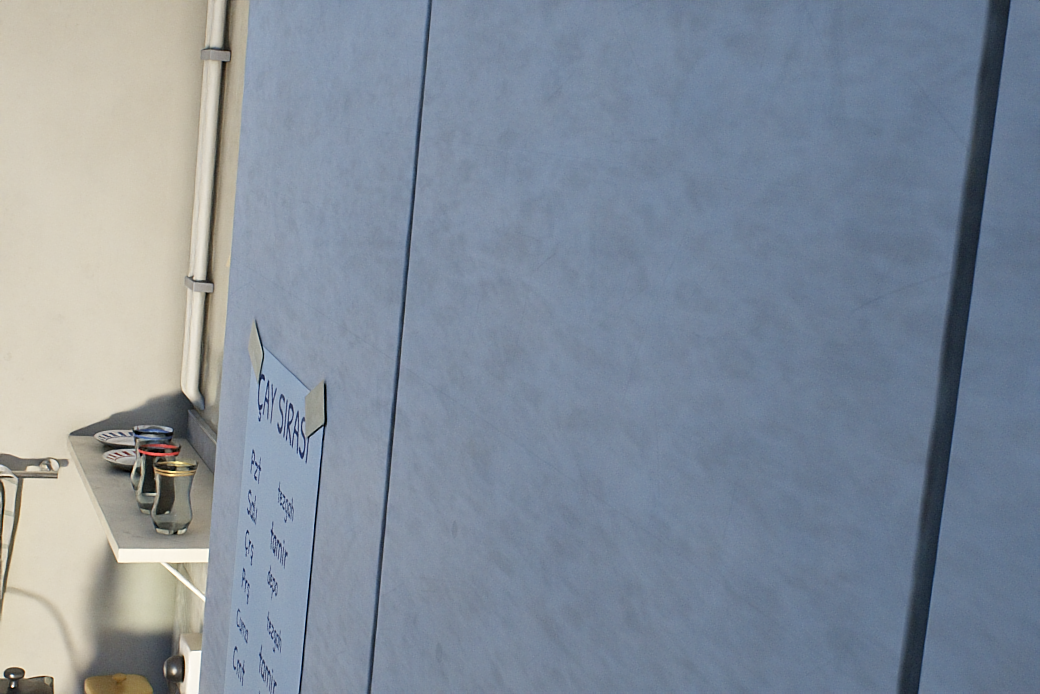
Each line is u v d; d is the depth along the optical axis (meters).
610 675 0.405
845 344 0.313
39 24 2.546
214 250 2.614
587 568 0.421
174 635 2.738
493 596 0.483
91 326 2.645
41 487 2.657
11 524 2.606
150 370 2.690
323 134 0.698
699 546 0.364
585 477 0.424
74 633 2.712
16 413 2.625
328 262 0.681
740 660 0.345
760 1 0.349
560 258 0.447
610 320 0.414
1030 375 0.262
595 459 0.419
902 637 0.291
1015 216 0.267
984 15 0.277
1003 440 0.267
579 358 0.431
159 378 2.697
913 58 0.296
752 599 0.341
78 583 2.702
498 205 0.494
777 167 0.340
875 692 0.298
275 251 0.774
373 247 0.619
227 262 2.423
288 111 0.762
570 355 0.437
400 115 0.594
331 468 0.661
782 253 0.336
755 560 0.341
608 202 0.419
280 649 0.727
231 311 0.866
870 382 0.304
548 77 0.461
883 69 0.305
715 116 0.366
